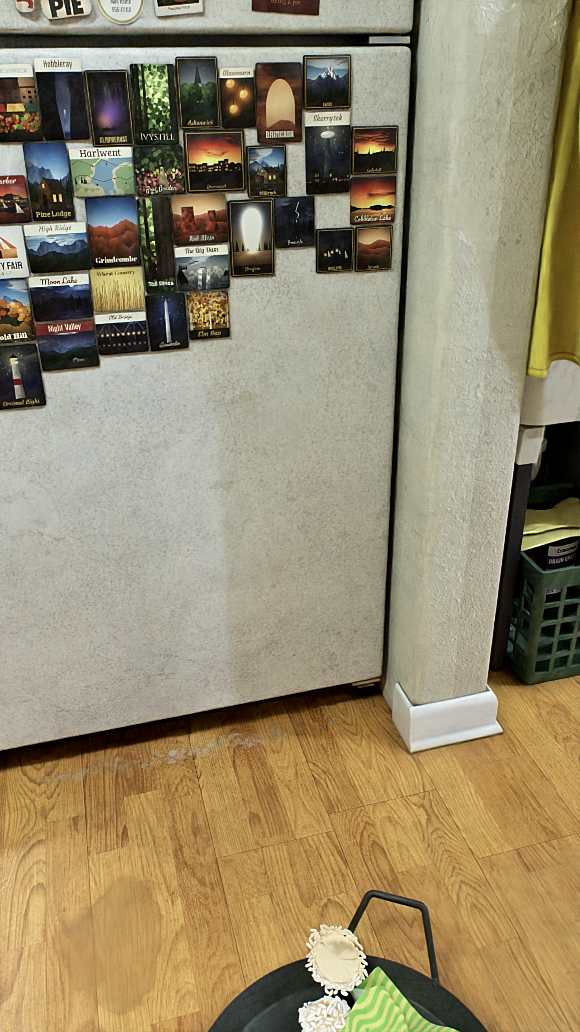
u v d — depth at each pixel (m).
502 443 1.243
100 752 1.486
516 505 1.488
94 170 1.022
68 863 1.274
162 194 1.056
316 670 1.502
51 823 1.344
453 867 1.258
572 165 1.118
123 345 1.132
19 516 1.209
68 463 1.192
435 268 1.116
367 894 1.107
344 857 1.277
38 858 1.283
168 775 1.434
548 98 1.022
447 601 1.359
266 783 1.414
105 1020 1.060
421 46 1.064
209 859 1.277
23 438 1.157
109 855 1.287
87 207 1.039
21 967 1.125
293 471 1.298
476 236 1.080
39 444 1.167
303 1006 1.043
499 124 1.020
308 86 1.044
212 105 1.024
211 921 1.183
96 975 1.113
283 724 1.544
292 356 1.209
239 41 1.060
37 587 1.270
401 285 1.238
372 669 1.539
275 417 1.247
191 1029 1.048
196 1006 1.074
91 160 1.016
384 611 1.484
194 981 1.104
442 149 1.048
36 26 0.941
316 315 1.190
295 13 1.004
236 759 1.466
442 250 1.090
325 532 1.368
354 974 1.060
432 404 1.193
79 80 0.974
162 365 1.163
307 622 1.445
